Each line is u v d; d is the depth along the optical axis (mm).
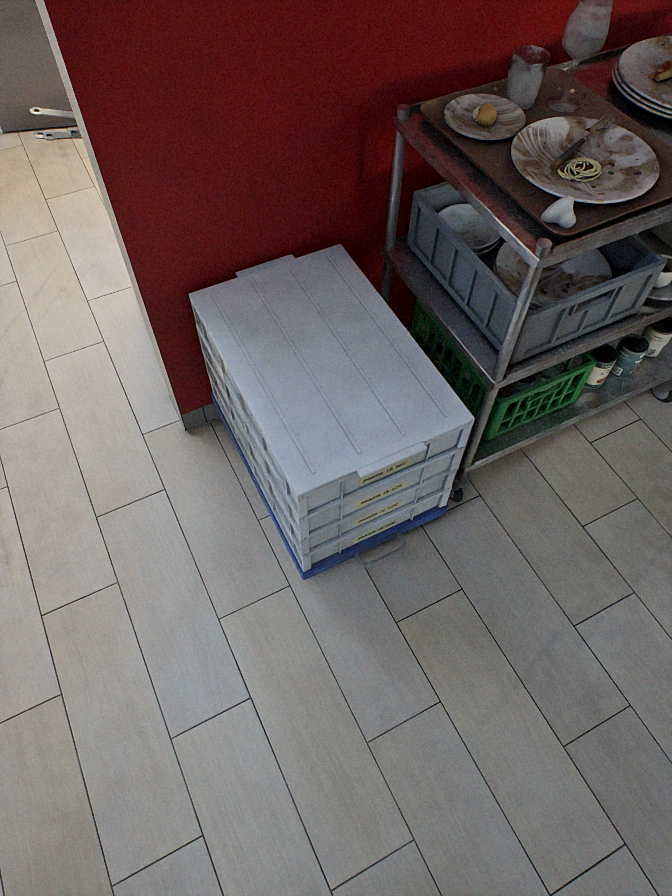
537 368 1362
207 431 1922
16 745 1444
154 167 1236
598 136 1224
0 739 1451
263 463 1435
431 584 1662
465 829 1361
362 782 1409
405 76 1338
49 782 1404
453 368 1685
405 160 1511
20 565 1682
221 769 1421
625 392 1749
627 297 1375
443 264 1454
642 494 1815
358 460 1223
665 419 1960
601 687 1524
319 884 1306
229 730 1465
